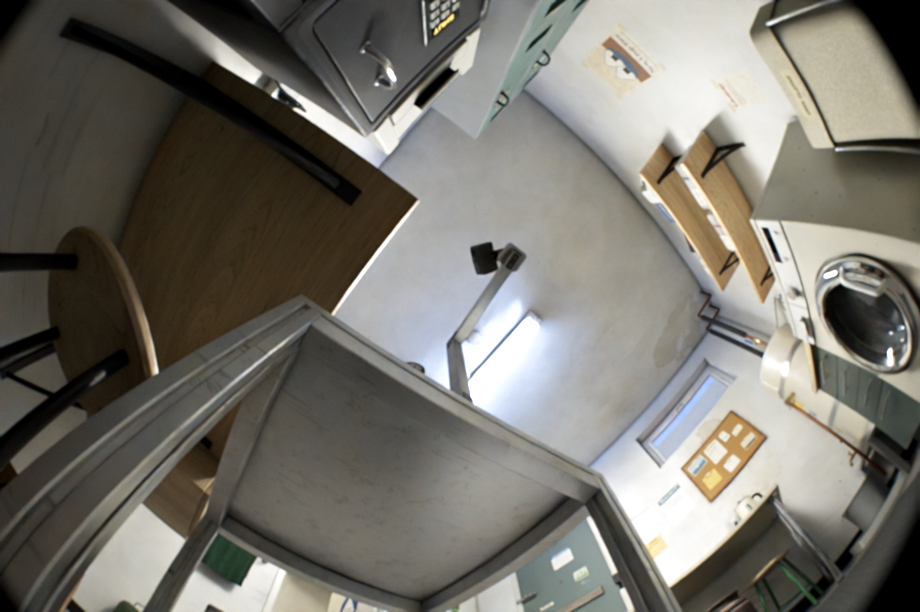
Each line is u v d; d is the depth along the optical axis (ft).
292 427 1.376
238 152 1.485
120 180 1.270
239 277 1.671
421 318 7.561
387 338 7.673
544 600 6.192
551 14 1.741
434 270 7.286
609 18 2.717
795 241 1.574
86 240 0.693
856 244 0.842
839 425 2.114
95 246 0.702
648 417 8.086
